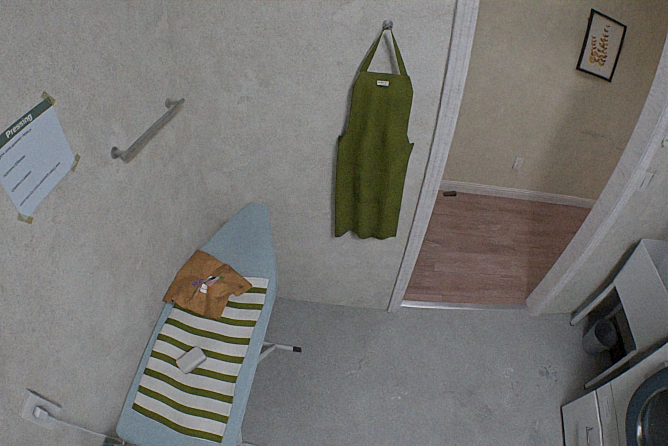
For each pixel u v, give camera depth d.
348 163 1.156
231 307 0.939
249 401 1.436
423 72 0.909
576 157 2.277
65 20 0.455
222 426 0.656
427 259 2.181
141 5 0.706
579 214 2.526
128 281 0.846
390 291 1.740
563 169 2.390
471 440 1.235
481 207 2.593
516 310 1.826
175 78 0.993
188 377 0.752
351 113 1.002
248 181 1.318
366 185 1.180
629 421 0.668
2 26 0.289
